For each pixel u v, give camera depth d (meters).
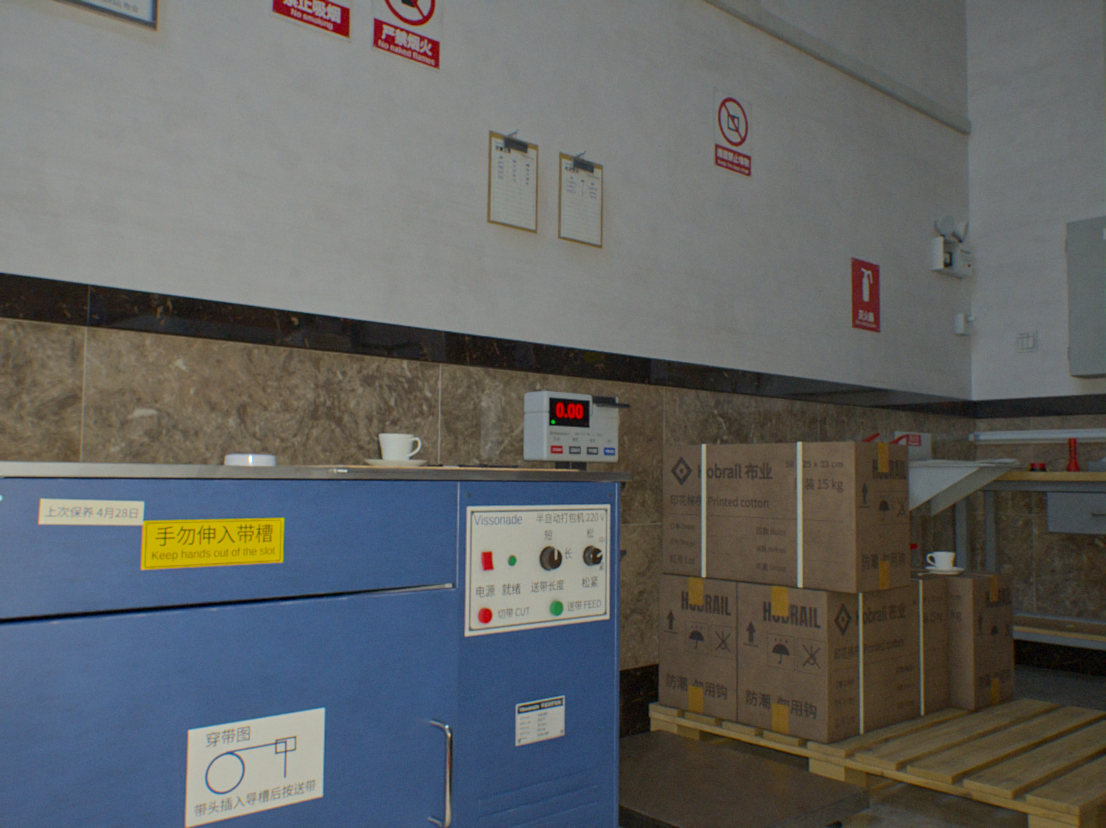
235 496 1.099
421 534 1.263
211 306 1.965
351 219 2.221
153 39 1.938
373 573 1.213
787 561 2.426
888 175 3.825
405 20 2.337
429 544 1.270
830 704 2.315
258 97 2.082
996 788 1.995
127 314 1.855
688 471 2.671
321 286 2.164
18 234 1.763
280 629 1.113
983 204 4.232
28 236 1.774
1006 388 4.121
